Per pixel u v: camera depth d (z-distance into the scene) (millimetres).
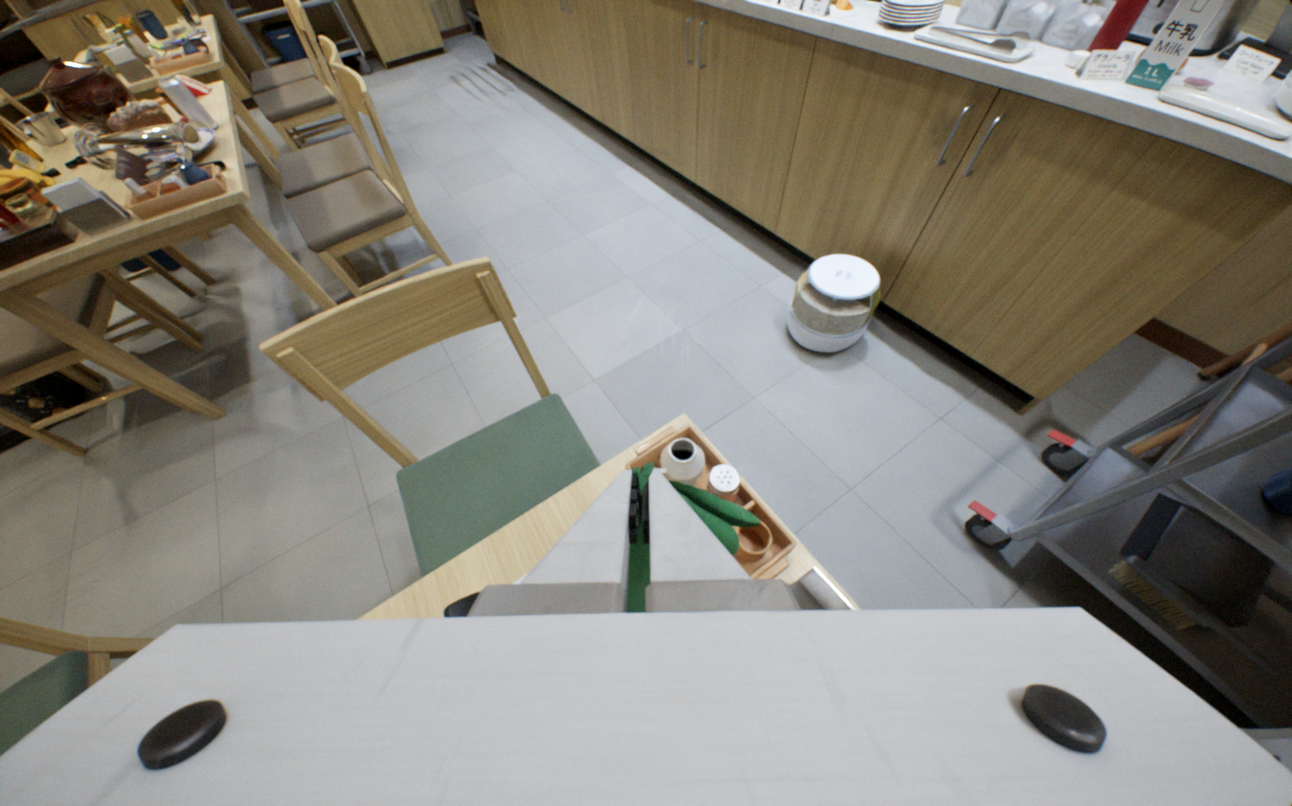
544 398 1051
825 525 1244
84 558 1369
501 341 1788
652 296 1878
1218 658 863
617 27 2090
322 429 1592
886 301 1587
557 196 2425
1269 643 867
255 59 3711
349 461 1502
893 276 1510
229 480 1495
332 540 1338
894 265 1485
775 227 1874
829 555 1196
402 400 1643
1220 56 933
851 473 1330
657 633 52
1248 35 1013
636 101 2268
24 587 1326
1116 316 1052
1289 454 753
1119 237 975
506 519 876
